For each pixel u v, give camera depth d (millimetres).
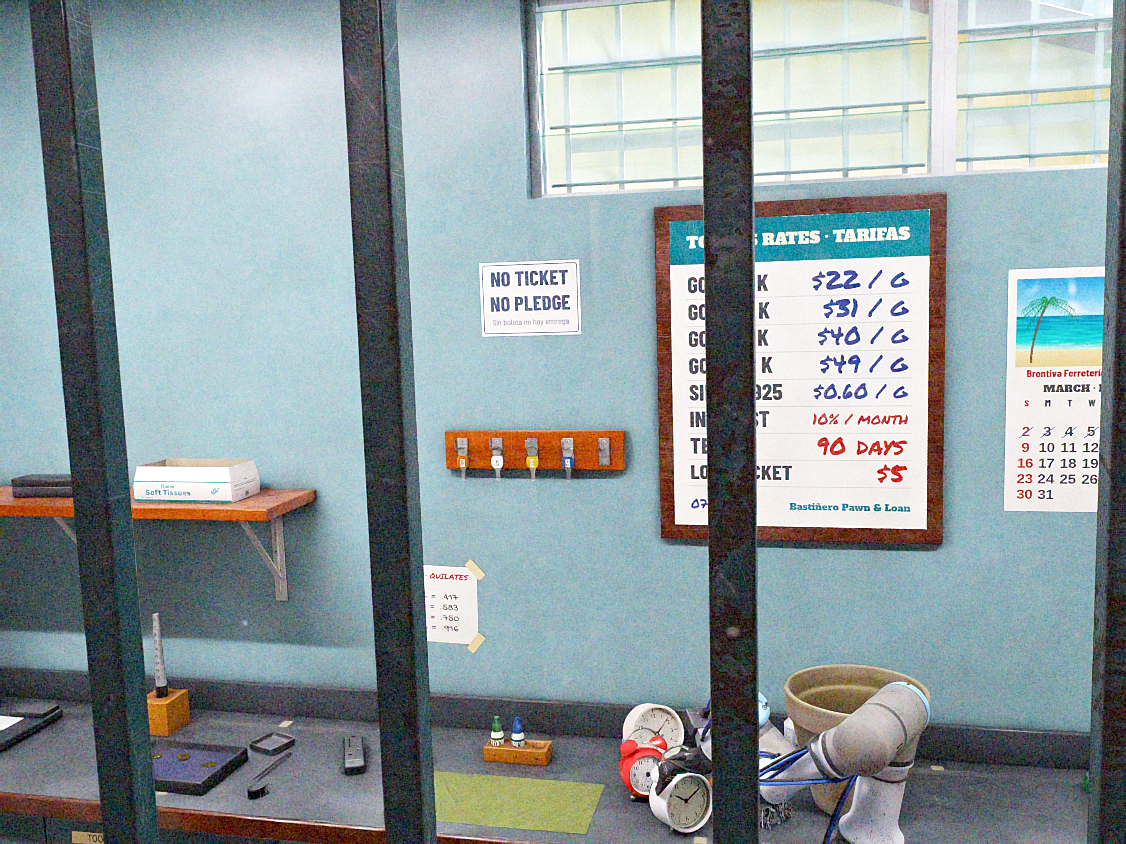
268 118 2150
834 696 1912
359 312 226
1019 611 1931
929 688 1987
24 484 2227
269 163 2161
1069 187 1823
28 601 2437
